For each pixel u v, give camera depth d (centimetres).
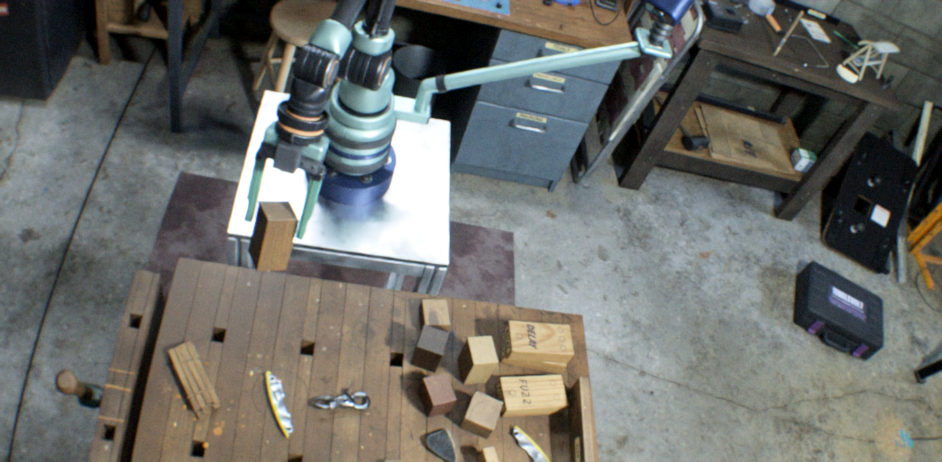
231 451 99.5
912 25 298.2
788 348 272.4
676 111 266.8
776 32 262.3
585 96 243.6
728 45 241.2
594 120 321.3
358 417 110.0
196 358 105.0
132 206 217.4
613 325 252.1
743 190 325.5
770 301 285.5
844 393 267.0
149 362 111.4
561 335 124.4
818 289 282.5
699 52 245.4
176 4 200.5
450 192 266.6
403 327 123.0
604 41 223.2
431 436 110.8
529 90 240.2
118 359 101.3
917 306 317.4
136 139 234.2
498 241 258.9
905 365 288.9
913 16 294.1
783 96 326.8
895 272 327.6
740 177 303.1
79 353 181.2
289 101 86.9
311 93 86.0
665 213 297.7
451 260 246.9
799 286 291.8
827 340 275.4
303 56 84.0
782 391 257.6
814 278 285.9
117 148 229.0
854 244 319.2
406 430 111.3
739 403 247.9
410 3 206.6
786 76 260.0
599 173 299.9
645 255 278.6
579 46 227.6
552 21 220.9
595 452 119.5
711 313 270.7
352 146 123.0
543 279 255.0
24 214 199.8
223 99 259.2
